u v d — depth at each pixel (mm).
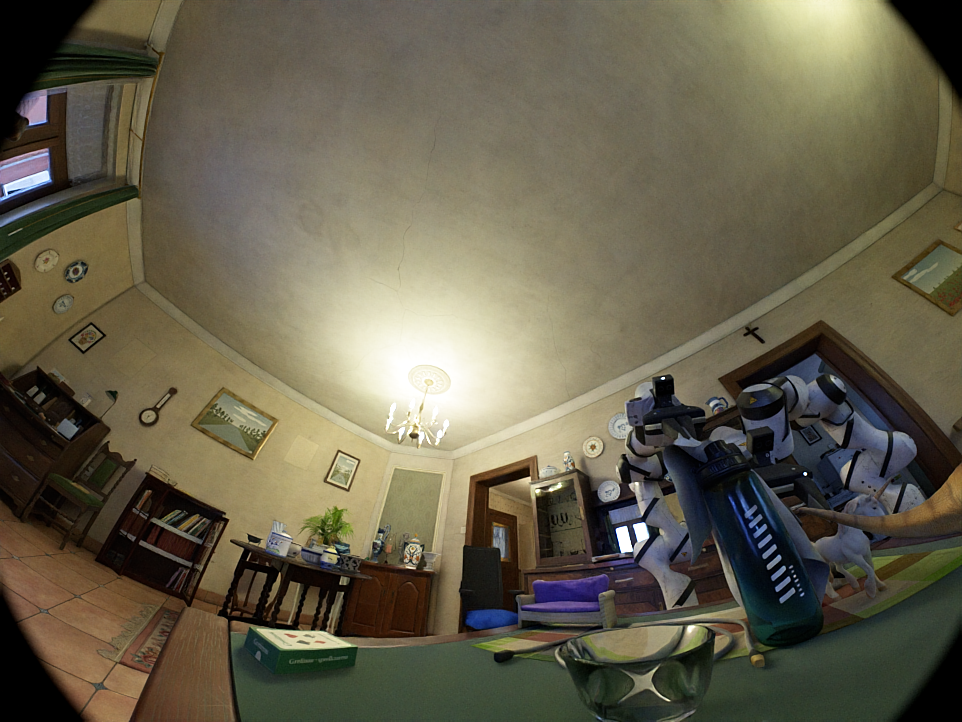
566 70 920
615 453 2214
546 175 1349
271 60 740
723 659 108
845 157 756
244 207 1376
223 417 2134
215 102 809
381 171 1330
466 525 2863
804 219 1207
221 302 1975
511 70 941
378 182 1377
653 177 1281
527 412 3108
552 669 174
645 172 1267
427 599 2133
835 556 109
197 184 1165
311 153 1200
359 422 3456
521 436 3234
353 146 1206
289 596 1762
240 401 2365
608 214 1487
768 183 1121
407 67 916
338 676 117
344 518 2735
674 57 760
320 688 93
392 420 3359
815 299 1419
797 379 449
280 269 1777
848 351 1057
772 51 526
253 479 2128
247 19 504
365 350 2433
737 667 88
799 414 404
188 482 1567
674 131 1061
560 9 682
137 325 1560
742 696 56
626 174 1294
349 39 759
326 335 2299
